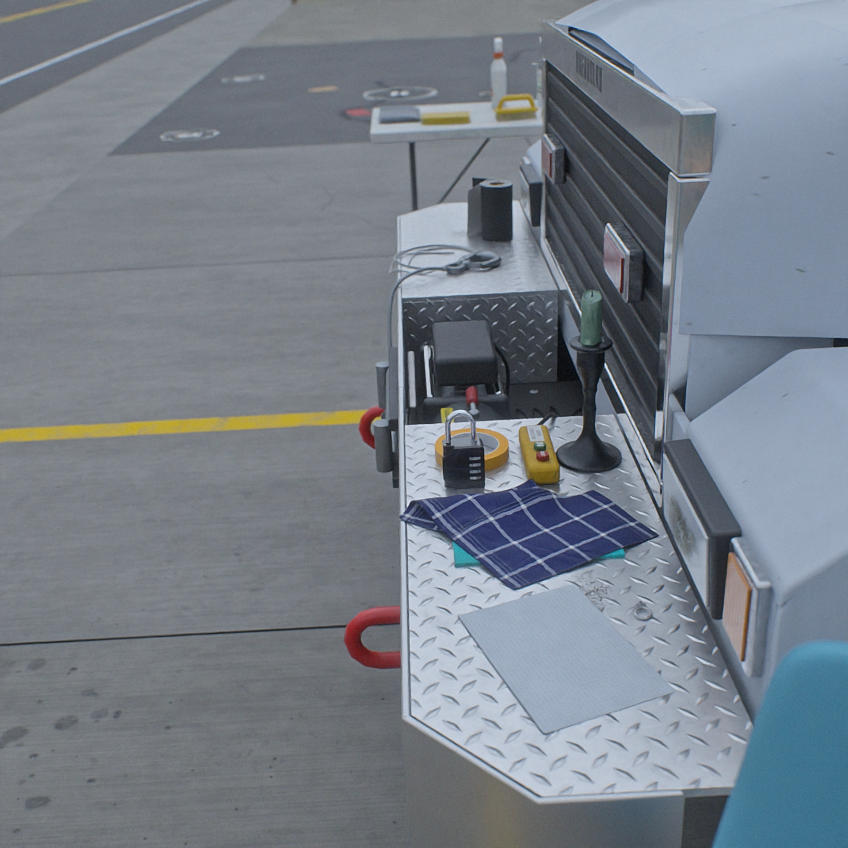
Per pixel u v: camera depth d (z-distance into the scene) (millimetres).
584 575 1248
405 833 1882
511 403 2202
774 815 661
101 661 2369
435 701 1058
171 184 6859
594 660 1104
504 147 7461
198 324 4380
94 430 3482
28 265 5295
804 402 1130
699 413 1314
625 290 1428
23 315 4590
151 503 3018
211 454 3284
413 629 1168
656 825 946
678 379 1295
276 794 1981
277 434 3392
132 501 3034
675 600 1194
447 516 1355
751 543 1029
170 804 1970
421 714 1042
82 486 3131
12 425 3549
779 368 1210
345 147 7732
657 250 1367
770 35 1285
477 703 1053
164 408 3619
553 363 2277
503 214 2523
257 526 2874
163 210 6221
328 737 2113
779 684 648
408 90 10212
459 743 1003
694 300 1248
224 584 2626
